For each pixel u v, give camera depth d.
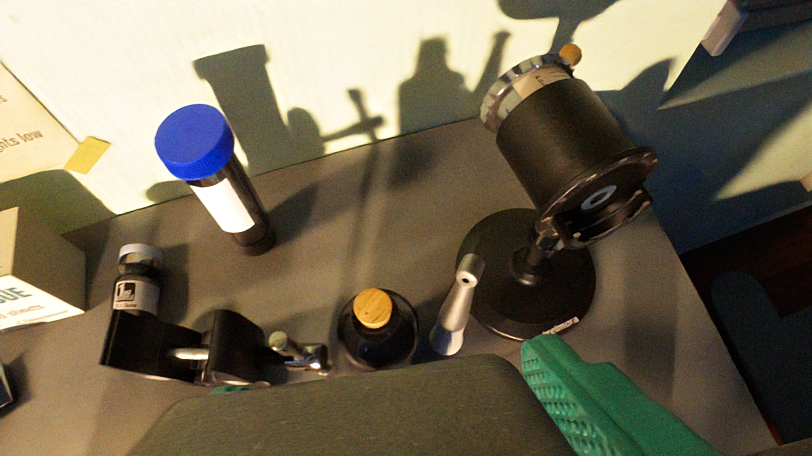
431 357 0.283
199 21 0.218
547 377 0.110
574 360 0.111
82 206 0.304
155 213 0.325
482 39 0.291
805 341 0.965
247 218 0.269
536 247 0.250
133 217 0.324
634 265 0.308
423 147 0.348
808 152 0.733
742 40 0.482
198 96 0.259
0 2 0.176
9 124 0.226
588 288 0.290
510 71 0.198
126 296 0.267
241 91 0.268
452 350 0.275
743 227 1.073
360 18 0.249
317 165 0.341
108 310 0.294
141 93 0.243
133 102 0.246
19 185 0.267
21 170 0.256
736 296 1.014
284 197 0.330
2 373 0.263
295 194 0.331
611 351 0.283
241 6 0.219
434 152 0.346
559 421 0.105
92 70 0.219
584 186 0.176
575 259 0.295
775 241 1.192
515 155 0.199
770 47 0.478
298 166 0.341
